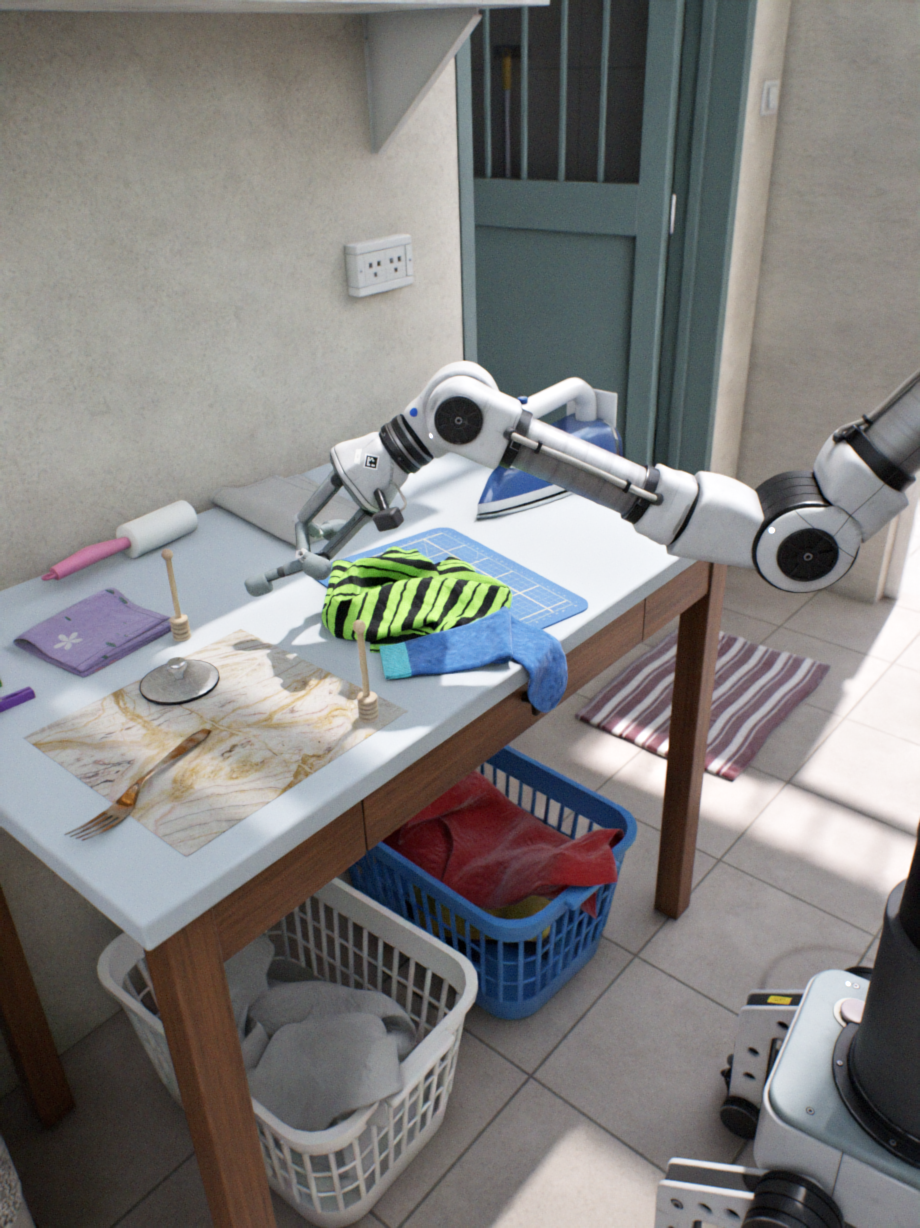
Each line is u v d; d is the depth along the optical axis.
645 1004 1.646
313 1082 1.301
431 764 1.054
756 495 1.003
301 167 1.439
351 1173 1.409
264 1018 1.419
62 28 1.138
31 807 0.887
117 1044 1.608
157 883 0.801
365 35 1.453
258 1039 1.353
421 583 1.162
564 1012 1.636
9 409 1.220
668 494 0.963
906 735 2.259
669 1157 1.421
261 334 1.472
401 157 1.576
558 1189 1.385
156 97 1.245
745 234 2.513
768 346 2.693
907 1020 0.953
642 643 2.636
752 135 2.391
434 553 1.306
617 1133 1.454
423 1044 1.279
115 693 1.042
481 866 1.654
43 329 1.223
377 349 1.660
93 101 1.188
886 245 2.405
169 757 0.931
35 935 1.488
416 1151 1.418
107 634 1.130
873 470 0.920
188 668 1.065
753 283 2.627
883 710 2.345
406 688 1.036
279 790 0.897
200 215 1.339
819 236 2.497
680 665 1.563
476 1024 1.621
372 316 1.630
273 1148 1.270
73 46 1.153
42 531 1.301
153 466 1.399
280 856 0.859
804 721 2.315
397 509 1.003
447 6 1.291
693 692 1.567
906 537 2.717
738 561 0.984
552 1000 1.657
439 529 1.371
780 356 2.682
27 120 1.138
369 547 1.334
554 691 1.106
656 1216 1.164
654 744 2.234
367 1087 1.198
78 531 1.341
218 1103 0.945
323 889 1.553
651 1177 1.397
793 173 2.480
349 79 1.457
